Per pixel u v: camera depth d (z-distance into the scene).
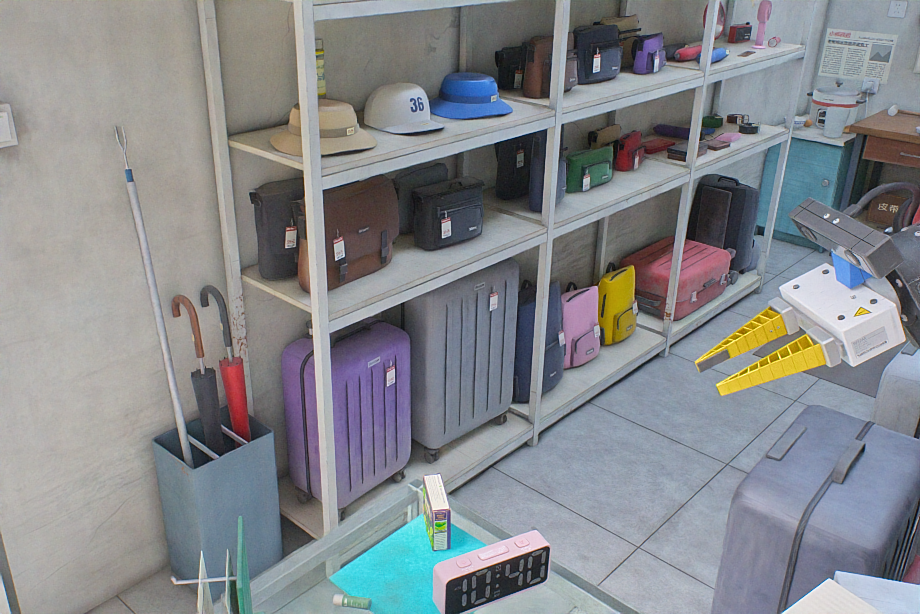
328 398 2.242
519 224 2.792
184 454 2.302
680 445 3.172
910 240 0.771
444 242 2.558
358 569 1.184
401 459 2.704
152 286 2.136
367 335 2.505
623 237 4.032
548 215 2.759
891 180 5.065
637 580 2.537
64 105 1.923
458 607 1.106
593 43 2.924
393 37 2.586
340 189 2.268
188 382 2.405
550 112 2.600
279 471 2.783
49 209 1.968
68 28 1.881
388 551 1.218
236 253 2.344
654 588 2.509
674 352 3.828
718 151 3.669
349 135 2.139
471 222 2.610
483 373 2.873
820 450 1.853
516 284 2.847
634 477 2.989
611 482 2.960
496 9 2.892
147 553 2.481
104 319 2.154
